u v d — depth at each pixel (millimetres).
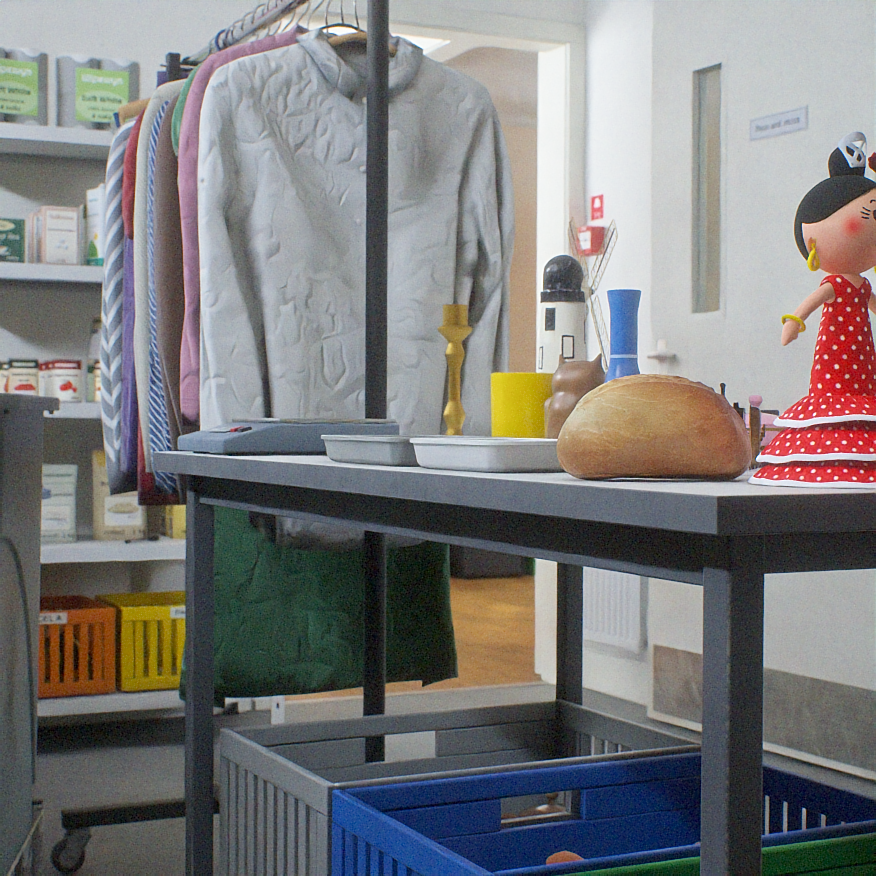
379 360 2244
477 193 2376
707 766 1040
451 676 2516
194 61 2988
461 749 2223
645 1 4735
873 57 3690
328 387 2290
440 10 4814
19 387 3921
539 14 4983
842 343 1120
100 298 4387
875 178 3685
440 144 2362
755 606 1029
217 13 4525
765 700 4025
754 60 4066
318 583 2424
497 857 1810
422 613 2512
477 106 2379
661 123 4416
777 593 3987
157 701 4042
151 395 2461
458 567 8406
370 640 2247
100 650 4009
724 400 1192
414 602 2513
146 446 2486
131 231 2558
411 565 2513
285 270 2245
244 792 1996
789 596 3948
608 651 4918
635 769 1890
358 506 1585
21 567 2259
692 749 1975
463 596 7557
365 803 1674
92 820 2939
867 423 1105
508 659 5586
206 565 2064
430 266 2357
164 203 2373
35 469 2379
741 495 982
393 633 2505
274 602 2378
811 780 1791
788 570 1051
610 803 1876
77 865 2930
